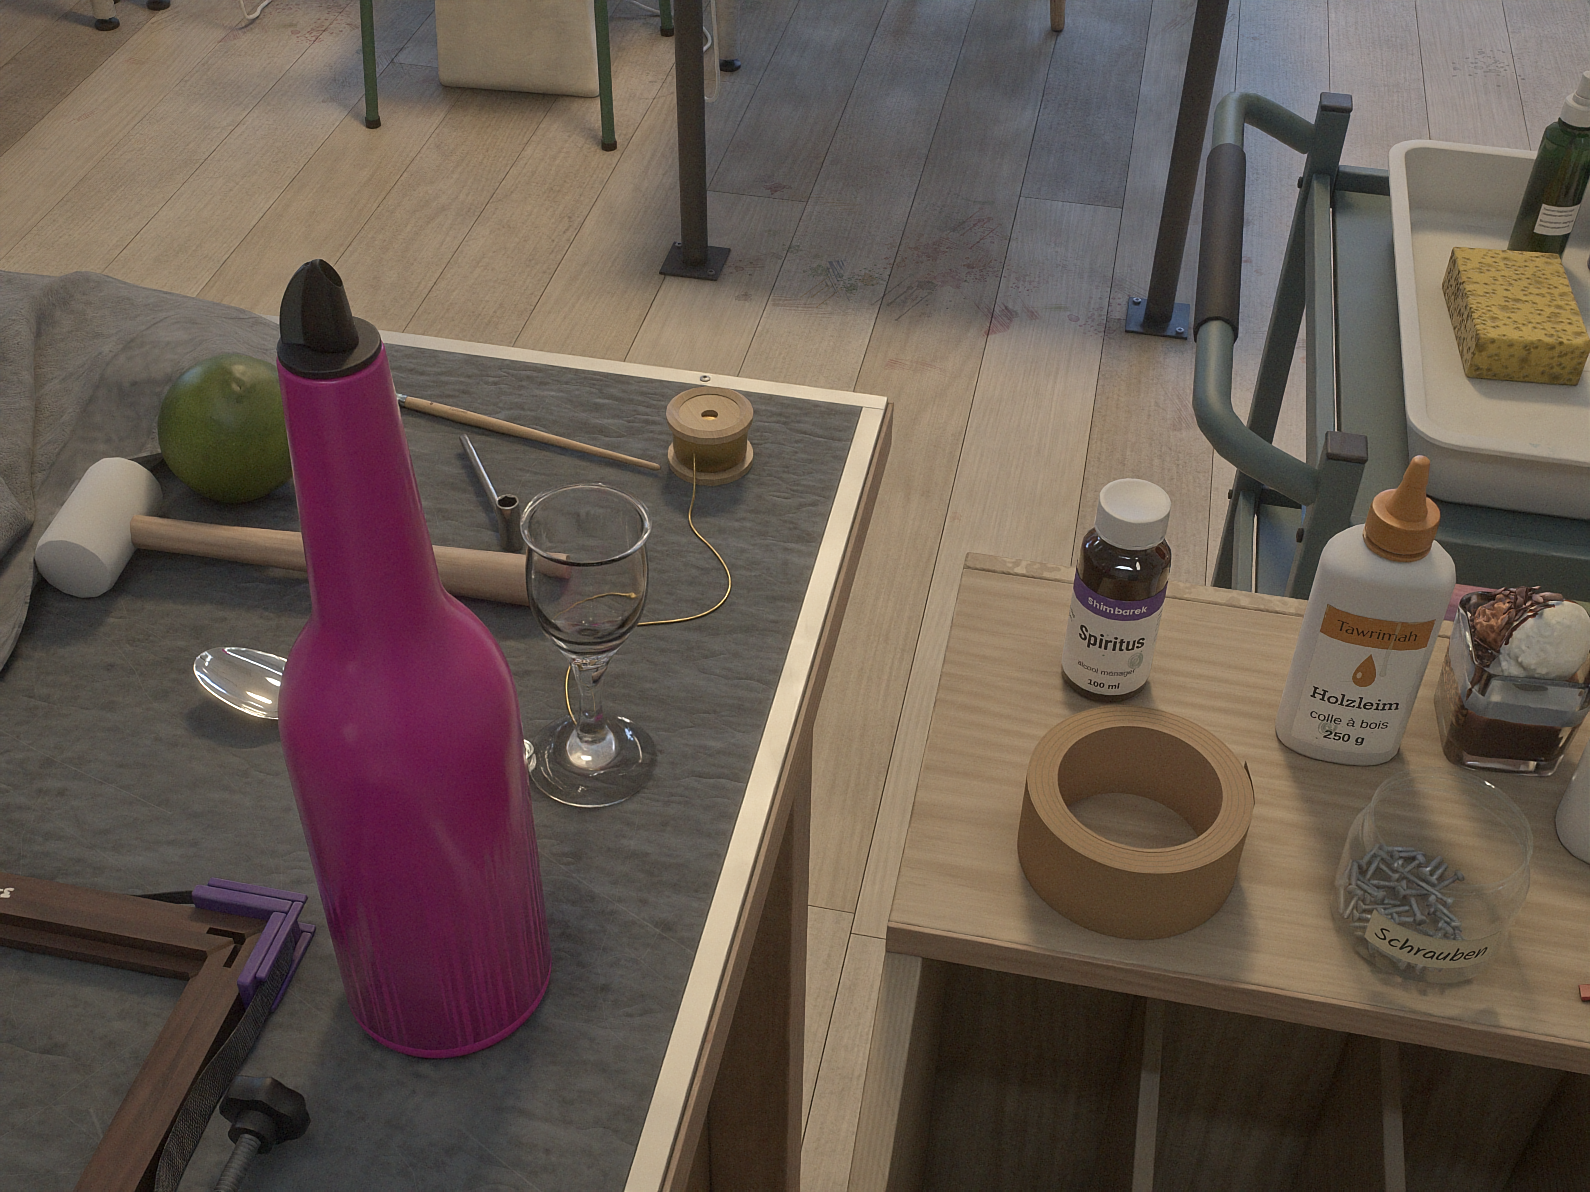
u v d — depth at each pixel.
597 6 2.873
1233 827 0.818
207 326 0.951
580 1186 0.626
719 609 0.845
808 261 2.758
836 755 2.001
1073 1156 1.393
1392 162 1.260
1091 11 3.428
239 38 3.298
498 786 0.586
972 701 0.943
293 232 2.802
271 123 3.061
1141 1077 1.100
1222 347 1.062
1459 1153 1.289
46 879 0.722
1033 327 2.633
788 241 2.801
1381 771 0.910
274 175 2.931
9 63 3.213
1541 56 3.310
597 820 0.748
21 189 2.888
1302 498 1.022
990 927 0.834
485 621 0.837
